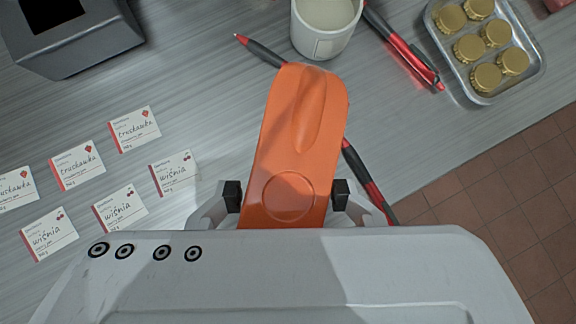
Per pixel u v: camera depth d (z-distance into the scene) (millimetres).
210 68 248
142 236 118
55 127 238
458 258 108
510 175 1159
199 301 95
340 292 97
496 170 1159
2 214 229
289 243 114
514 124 255
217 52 250
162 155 239
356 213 151
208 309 94
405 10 261
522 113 256
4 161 233
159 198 236
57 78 230
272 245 114
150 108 243
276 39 253
